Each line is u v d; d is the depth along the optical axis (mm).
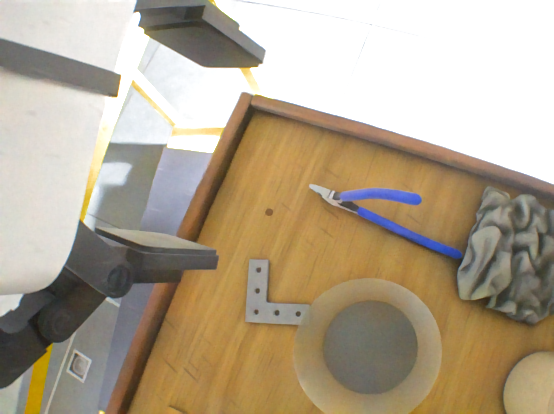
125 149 1625
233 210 446
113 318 1435
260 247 429
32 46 79
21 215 86
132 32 515
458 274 376
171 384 406
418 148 409
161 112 1261
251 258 427
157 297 418
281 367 391
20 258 88
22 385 405
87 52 93
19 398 400
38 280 94
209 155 1169
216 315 418
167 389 405
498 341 357
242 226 439
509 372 347
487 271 353
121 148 1630
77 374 1413
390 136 417
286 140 456
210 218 448
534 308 348
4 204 81
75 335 1446
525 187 380
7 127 78
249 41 154
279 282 415
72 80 90
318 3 1643
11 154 81
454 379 356
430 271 389
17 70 75
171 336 420
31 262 91
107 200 1576
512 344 354
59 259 98
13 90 78
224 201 451
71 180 97
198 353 410
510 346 354
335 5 1624
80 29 89
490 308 367
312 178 438
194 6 133
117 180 1592
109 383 1041
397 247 402
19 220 86
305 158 446
